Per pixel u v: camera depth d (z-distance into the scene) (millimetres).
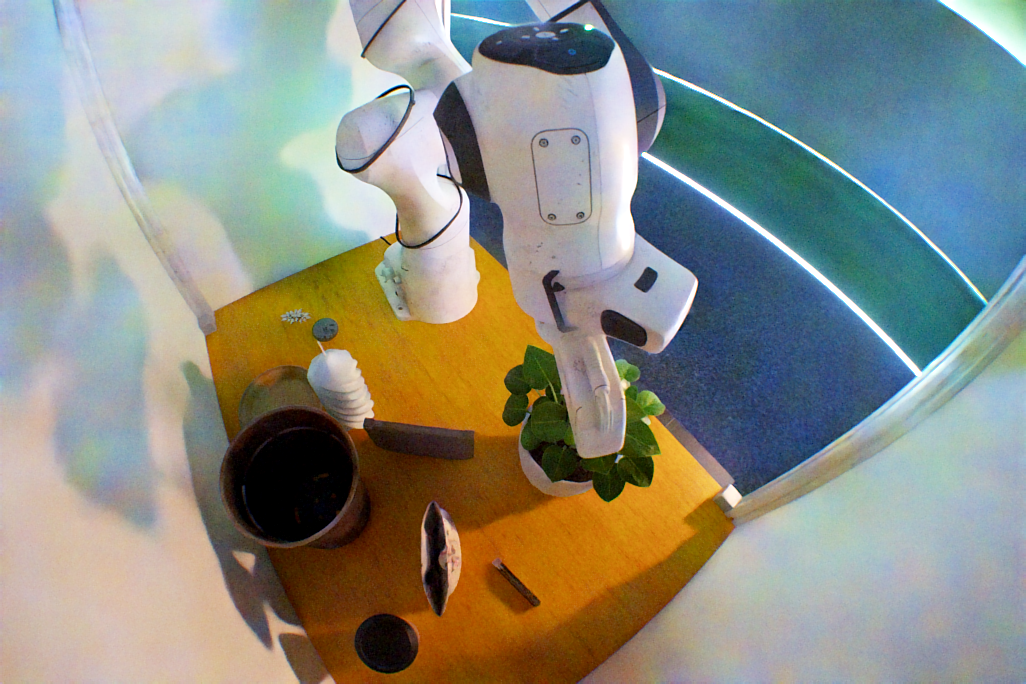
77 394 201
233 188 573
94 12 235
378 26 384
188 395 453
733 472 1255
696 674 207
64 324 210
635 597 420
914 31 1756
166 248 528
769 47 3500
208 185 538
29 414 135
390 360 648
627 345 1625
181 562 235
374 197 772
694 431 1369
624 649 363
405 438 484
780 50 3400
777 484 389
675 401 1454
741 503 457
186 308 604
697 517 488
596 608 413
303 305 718
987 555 57
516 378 449
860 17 2252
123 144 393
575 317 248
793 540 284
